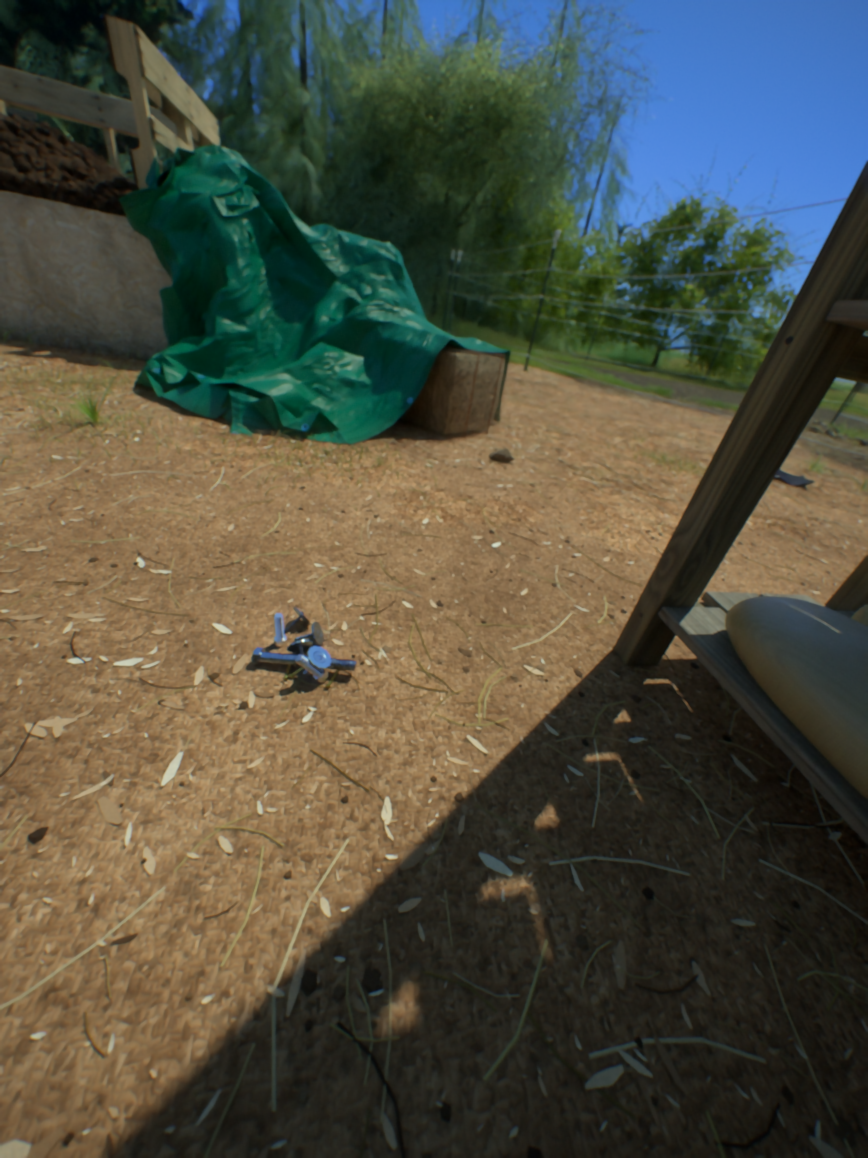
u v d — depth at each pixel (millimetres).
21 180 1750
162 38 10732
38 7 9429
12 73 2187
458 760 498
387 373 1721
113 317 2036
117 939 319
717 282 12128
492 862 409
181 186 1765
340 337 1768
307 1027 297
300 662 527
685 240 11298
